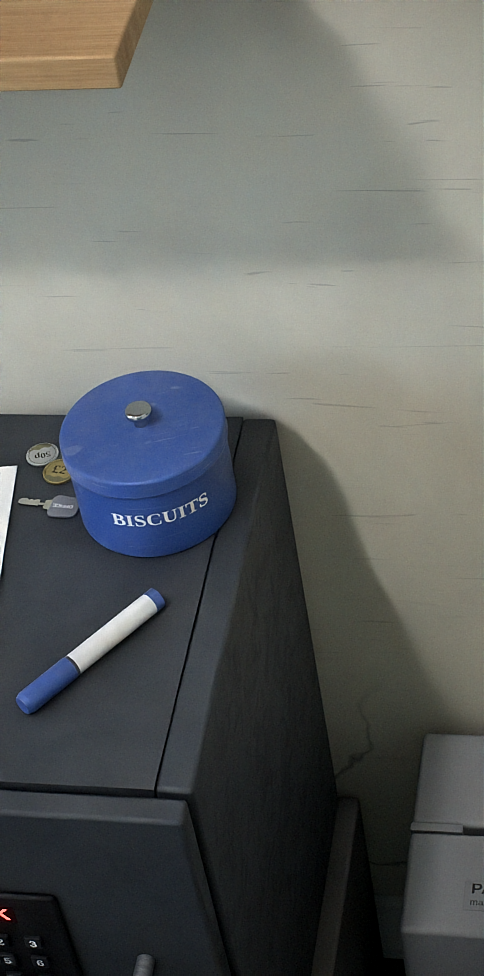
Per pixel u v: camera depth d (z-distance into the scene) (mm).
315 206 1468
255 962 1560
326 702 1888
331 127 1415
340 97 1396
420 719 1882
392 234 1475
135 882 1386
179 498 1465
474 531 1686
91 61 1084
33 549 1528
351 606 1782
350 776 1965
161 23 1377
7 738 1394
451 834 1758
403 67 1369
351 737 1920
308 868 1791
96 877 1390
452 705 1859
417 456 1634
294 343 1568
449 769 1805
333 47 1367
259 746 1559
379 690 1861
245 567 1493
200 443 1465
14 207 1518
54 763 1372
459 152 1412
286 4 1349
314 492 1685
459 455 1625
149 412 1476
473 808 1770
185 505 1472
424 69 1368
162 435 1476
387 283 1509
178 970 1461
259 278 1527
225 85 1405
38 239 1537
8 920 1439
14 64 1094
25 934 1450
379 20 1346
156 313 1571
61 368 1632
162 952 1447
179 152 1454
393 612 1779
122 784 1350
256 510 1530
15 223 1529
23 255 1551
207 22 1370
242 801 1499
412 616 1778
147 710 1395
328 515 1703
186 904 1395
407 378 1575
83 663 1419
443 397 1583
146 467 1454
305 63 1381
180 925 1416
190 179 1470
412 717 1882
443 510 1674
